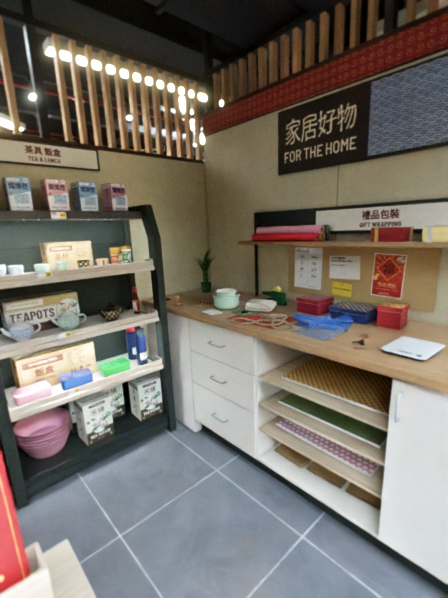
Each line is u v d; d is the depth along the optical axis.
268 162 2.270
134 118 2.311
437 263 1.621
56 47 1.935
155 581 1.362
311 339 1.521
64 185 1.815
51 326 1.991
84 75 3.909
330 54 2.343
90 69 2.075
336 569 1.382
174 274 2.712
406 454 1.232
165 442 2.253
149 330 2.581
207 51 2.541
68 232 2.096
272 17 1.952
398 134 1.626
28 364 1.889
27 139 1.889
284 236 2.054
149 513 1.691
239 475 1.927
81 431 2.068
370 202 1.815
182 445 2.215
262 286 2.525
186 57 2.879
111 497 1.803
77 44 2.036
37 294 2.028
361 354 1.326
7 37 3.108
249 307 2.064
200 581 1.356
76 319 1.947
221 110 2.500
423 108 1.530
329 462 1.580
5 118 3.734
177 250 2.698
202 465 2.020
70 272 1.774
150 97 4.610
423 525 1.234
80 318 2.209
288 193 2.197
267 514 1.659
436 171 1.563
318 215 2.037
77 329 1.846
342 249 1.975
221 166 2.611
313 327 1.693
